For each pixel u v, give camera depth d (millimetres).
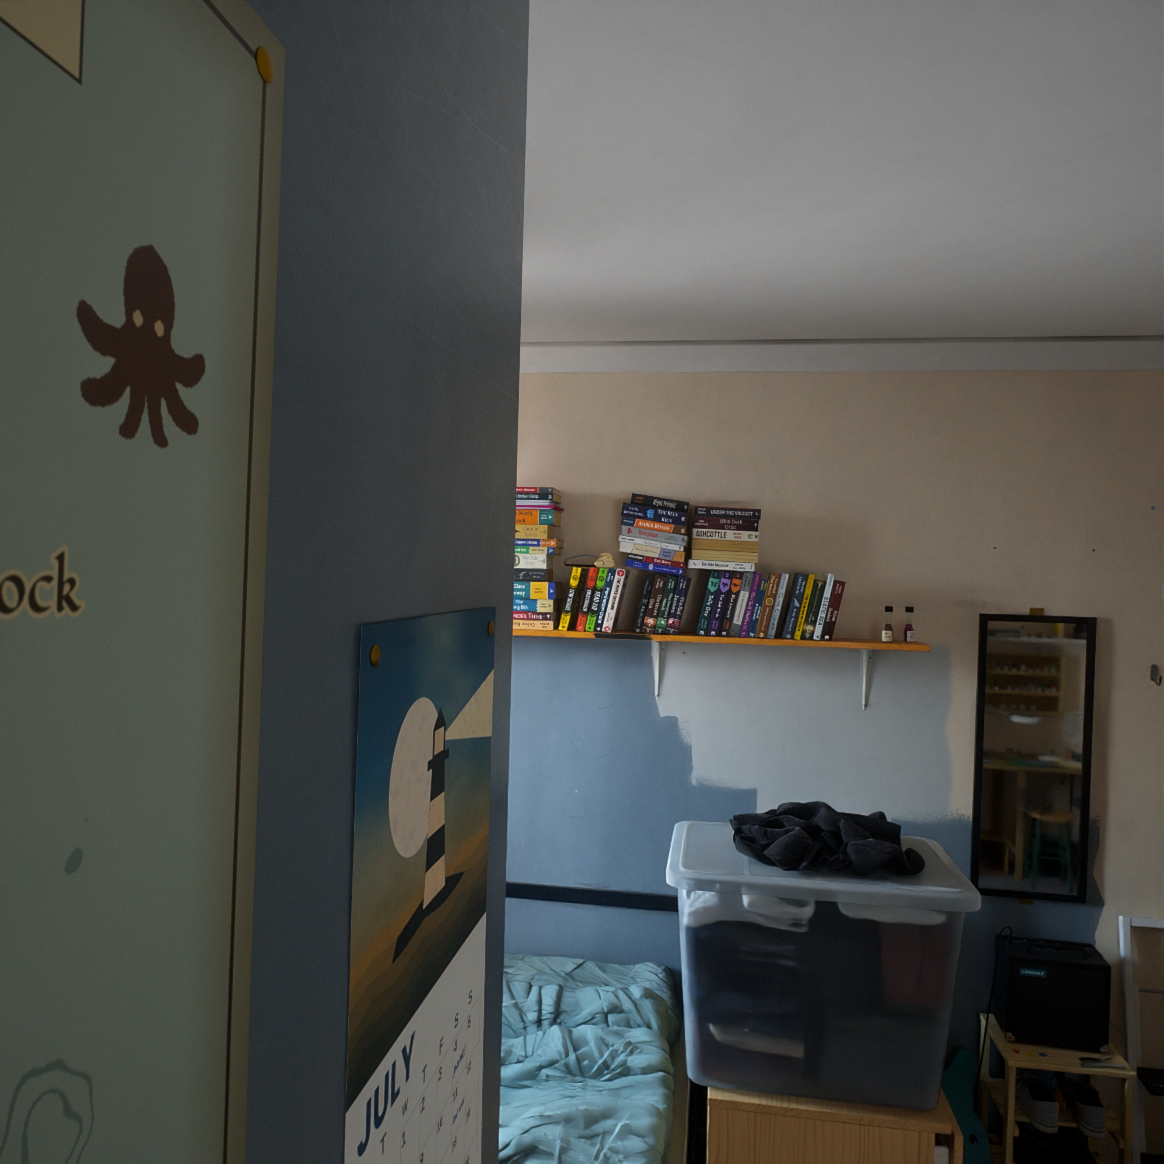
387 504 370
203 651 239
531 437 2867
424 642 417
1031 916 2659
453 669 466
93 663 197
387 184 360
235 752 256
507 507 579
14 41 170
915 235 1836
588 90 1318
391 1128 396
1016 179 1569
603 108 1368
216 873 248
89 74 189
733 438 2772
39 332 178
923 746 2699
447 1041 478
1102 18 1117
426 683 423
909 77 1260
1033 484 2643
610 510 2832
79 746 193
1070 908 2642
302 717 300
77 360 189
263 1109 282
